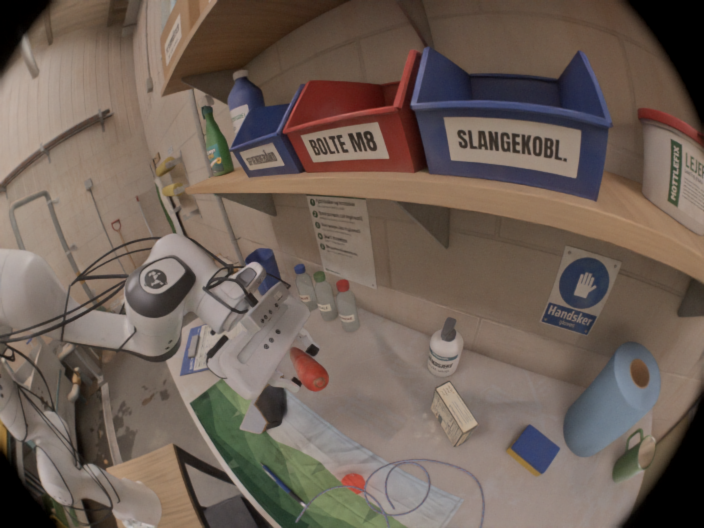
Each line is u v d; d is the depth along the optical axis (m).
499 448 0.299
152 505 0.256
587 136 0.083
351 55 0.376
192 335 0.738
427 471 0.310
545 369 0.402
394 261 0.590
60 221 1.539
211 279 0.303
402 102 0.166
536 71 0.195
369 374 0.537
